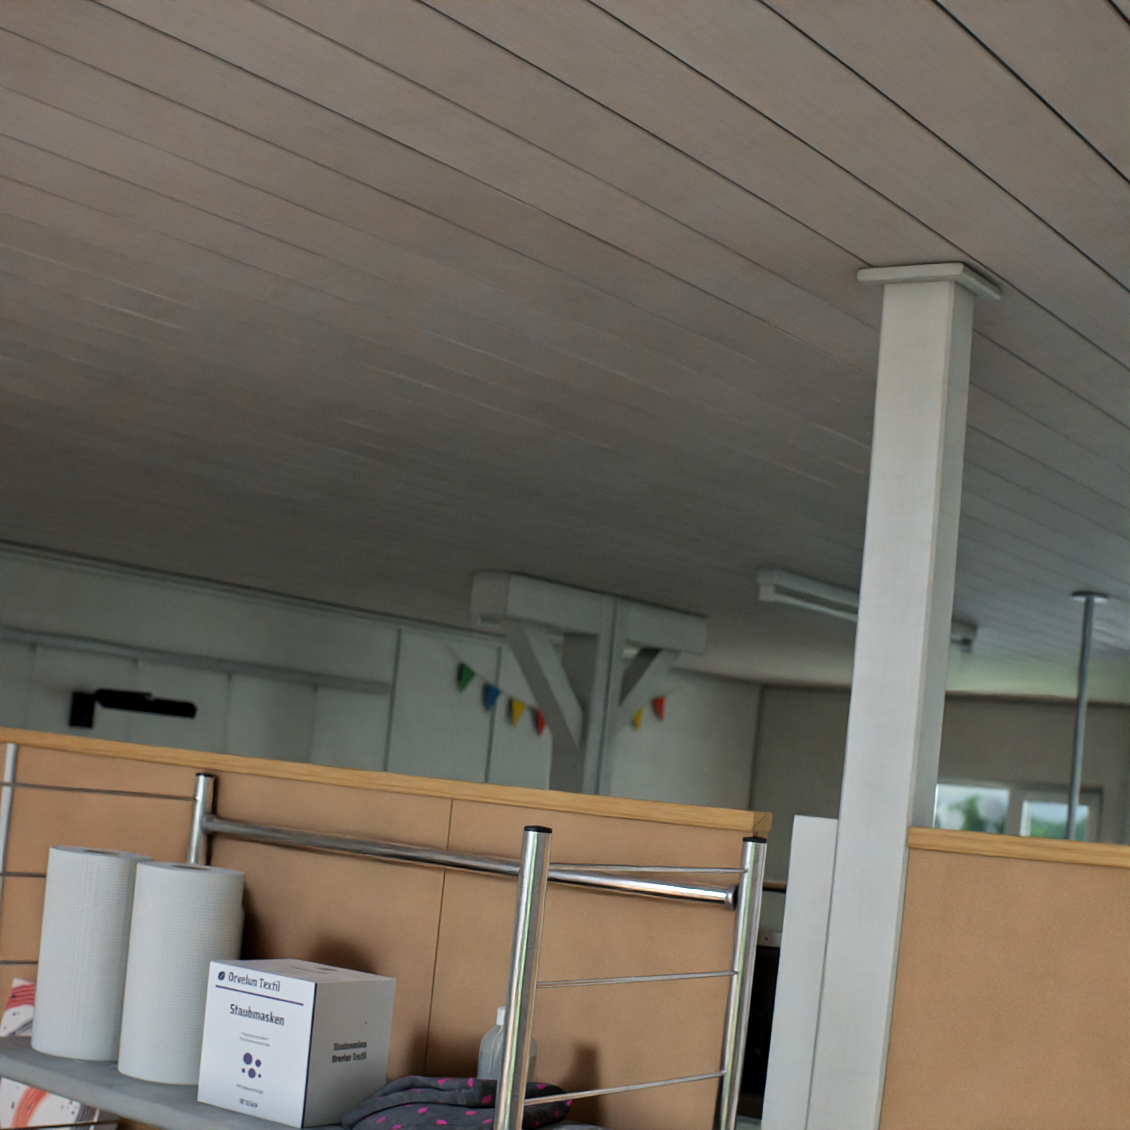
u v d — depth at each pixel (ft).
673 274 6.683
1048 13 4.075
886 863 6.036
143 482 13.698
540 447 10.591
